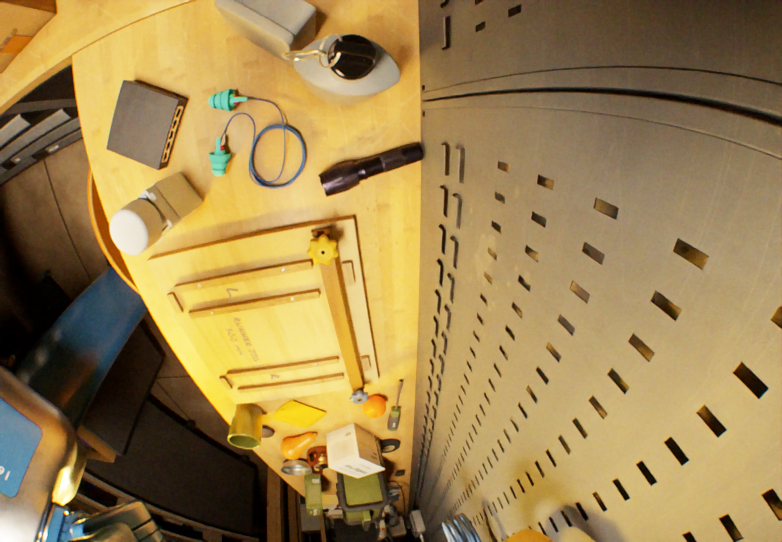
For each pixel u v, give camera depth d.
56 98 0.264
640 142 0.085
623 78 0.081
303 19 0.197
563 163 0.136
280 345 0.489
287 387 0.539
